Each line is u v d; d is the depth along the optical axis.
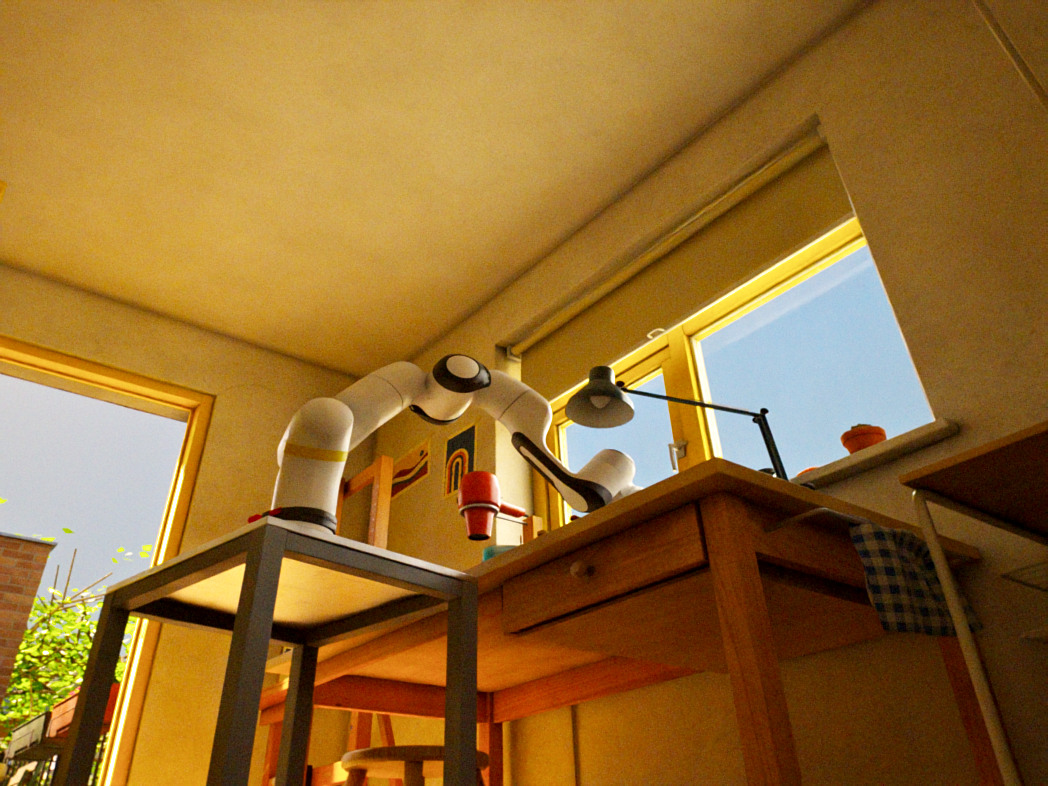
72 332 3.207
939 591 1.251
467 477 2.023
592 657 2.052
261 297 3.393
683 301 2.603
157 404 3.486
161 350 3.388
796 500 1.272
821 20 2.372
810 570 1.297
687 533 1.248
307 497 1.564
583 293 2.993
